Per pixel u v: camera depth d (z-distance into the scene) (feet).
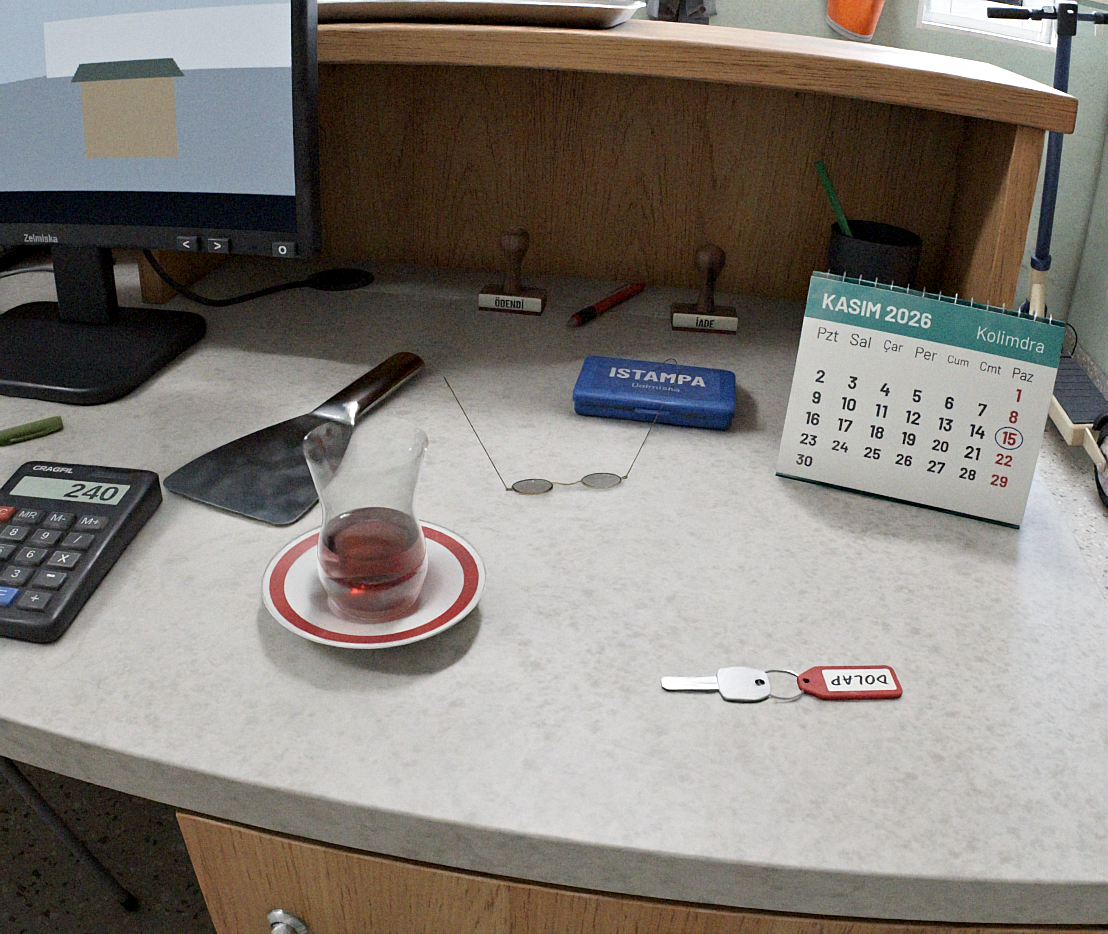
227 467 1.916
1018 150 2.215
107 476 1.762
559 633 1.539
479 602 1.599
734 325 2.724
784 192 2.892
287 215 2.117
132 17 1.942
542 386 2.363
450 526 1.797
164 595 1.557
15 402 2.172
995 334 1.812
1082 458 7.696
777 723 1.375
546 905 1.246
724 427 2.187
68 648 1.415
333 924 1.356
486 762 1.285
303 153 2.044
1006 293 2.396
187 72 1.989
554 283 3.063
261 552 1.688
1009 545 1.824
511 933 1.292
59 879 3.643
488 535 1.777
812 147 2.811
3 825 3.845
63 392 2.151
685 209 2.966
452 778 1.255
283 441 2.019
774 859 1.153
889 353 1.890
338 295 2.889
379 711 1.359
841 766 1.299
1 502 1.670
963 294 2.631
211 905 1.396
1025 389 1.812
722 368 2.521
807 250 2.967
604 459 2.053
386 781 1.242
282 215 2.119
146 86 2.019
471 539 1.763
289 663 1.435
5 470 1.884
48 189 2.188
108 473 1.771
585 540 1.779
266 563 1.659
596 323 2.763
